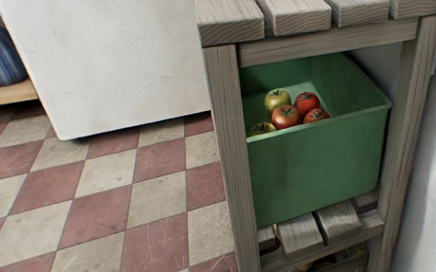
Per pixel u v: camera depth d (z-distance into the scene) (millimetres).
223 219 1036
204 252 945
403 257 611
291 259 504
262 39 326
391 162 510
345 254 828
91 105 1218
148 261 920
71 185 1134
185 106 1364
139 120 1315
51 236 975
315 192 533
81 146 1295
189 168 1212
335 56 687
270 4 334
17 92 1340
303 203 534
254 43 324
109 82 1205
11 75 1362
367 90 570
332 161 514
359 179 561
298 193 518
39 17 1035
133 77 1230
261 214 507
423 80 434
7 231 985
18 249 939
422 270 554
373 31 373
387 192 538
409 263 593
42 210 1048
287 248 500
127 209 1059
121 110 1269
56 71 1122
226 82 326
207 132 1382
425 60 418
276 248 842
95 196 1098
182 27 1215
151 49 1208
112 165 1216
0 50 1322
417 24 394
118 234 986
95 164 1218
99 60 1158
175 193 1116
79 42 1109
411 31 395
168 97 1318
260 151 449
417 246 557
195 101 1371
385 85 575
